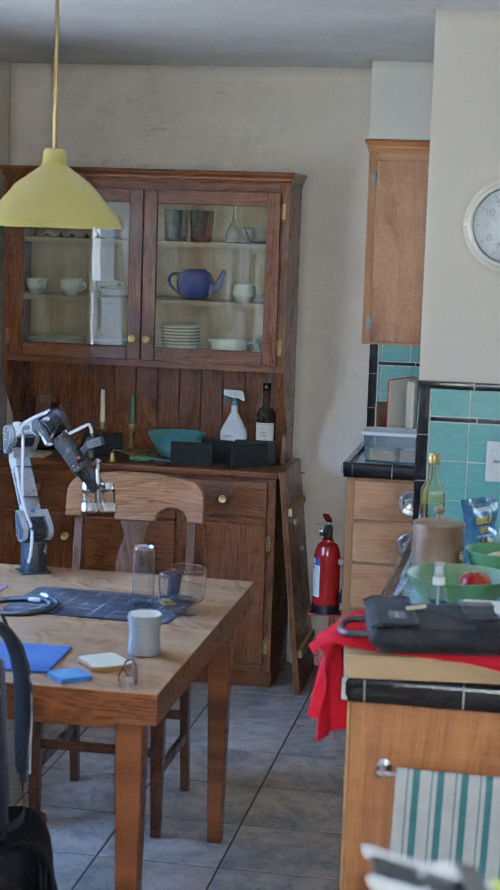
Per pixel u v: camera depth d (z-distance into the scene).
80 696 3.675
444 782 3.164
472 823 3.162
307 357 6.652
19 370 6.717
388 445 6.309
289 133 6.549
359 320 6.596
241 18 4.973
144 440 6.799
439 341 4.739
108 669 3.807
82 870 4.597
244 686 6.456
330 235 6.573
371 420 6.628
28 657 3.890
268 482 6.312
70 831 4.884
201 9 4.789
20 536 4.796
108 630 4.191
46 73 6.689
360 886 3.282
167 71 6.602
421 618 3.238
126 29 5.369
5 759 3.505
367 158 6.508
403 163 6.180
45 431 4.644
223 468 6.349
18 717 3.554
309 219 6.579
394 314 6.259
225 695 4.754
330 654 3.304
